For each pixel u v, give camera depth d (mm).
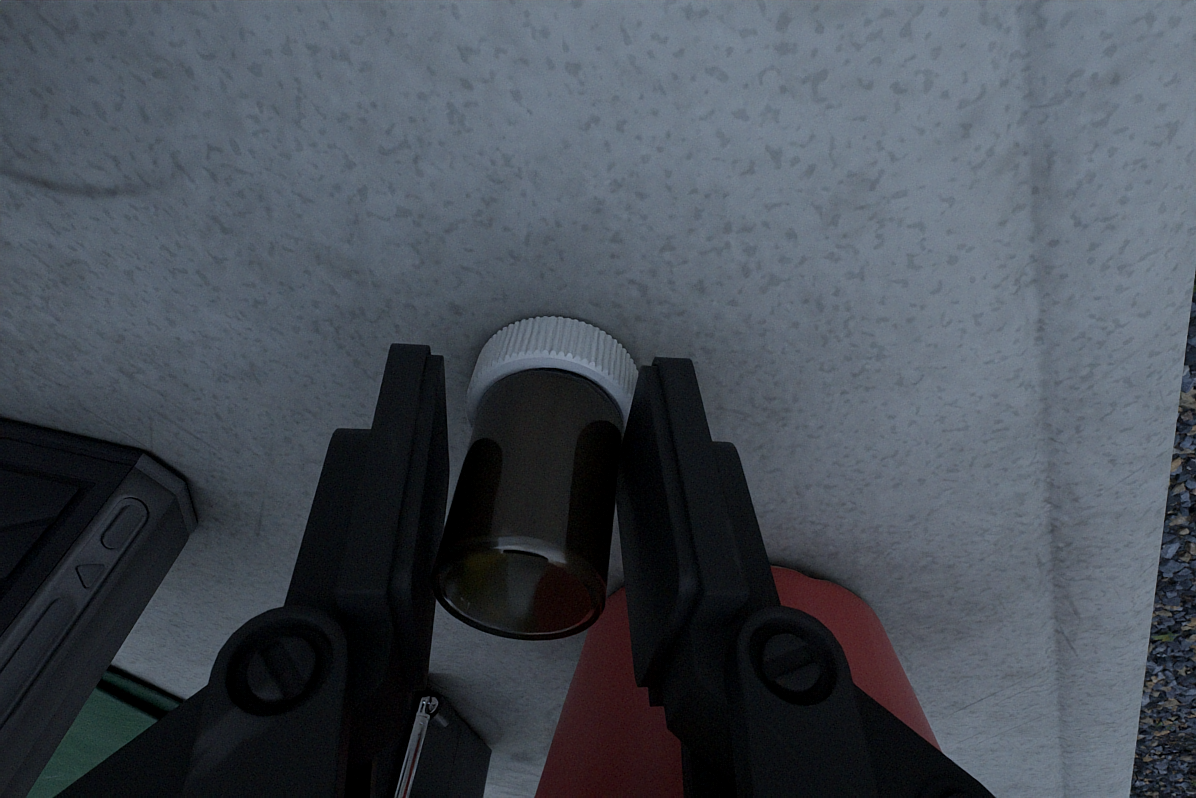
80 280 115
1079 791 233
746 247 100
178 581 187
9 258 113
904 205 93
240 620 200
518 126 90
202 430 140
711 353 114
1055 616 161
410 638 76
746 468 133
